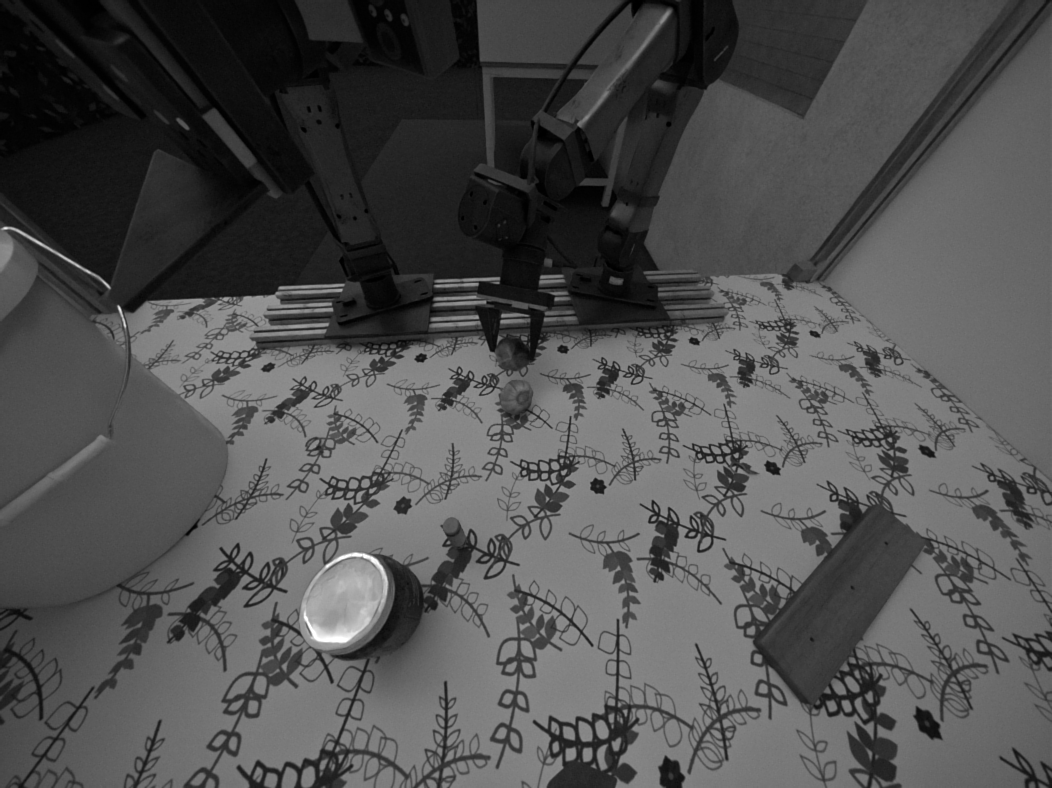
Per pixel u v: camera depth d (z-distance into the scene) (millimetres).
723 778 294
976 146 539
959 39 690
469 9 6139
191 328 646
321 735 305
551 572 396
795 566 406
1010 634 366
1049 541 431
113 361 334
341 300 627
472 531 423
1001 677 342
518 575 393
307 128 398
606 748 305
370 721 311
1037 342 491
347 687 326
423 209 2568
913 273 635
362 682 329
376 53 156
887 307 682
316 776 288
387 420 525
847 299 759
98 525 322
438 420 527
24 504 261
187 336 632
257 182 154
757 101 1248
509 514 438
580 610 372
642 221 549
